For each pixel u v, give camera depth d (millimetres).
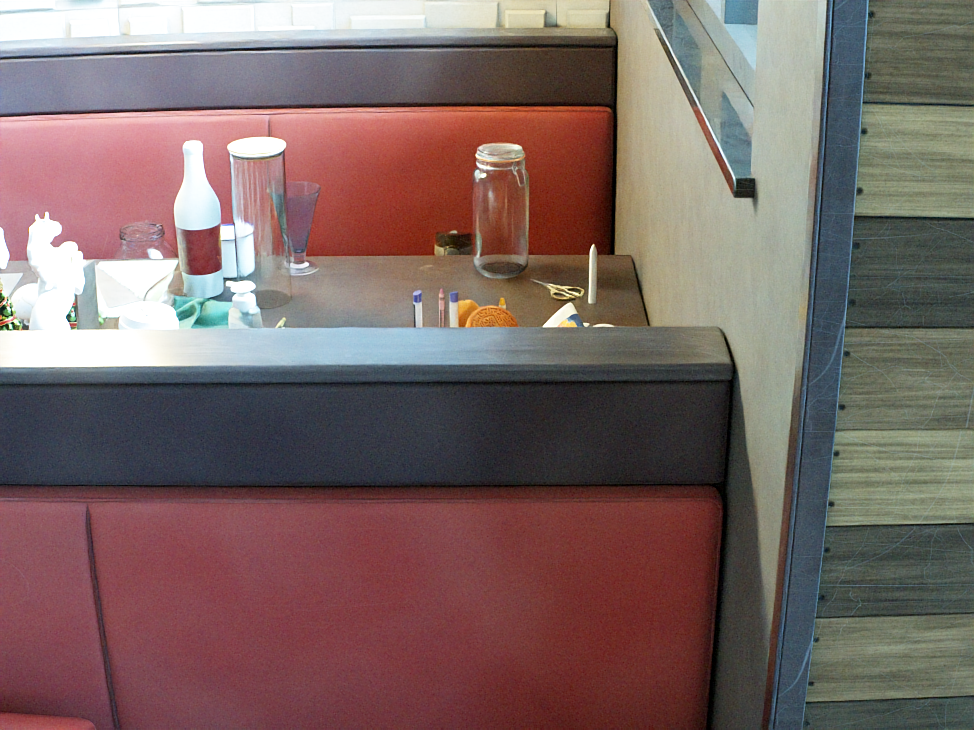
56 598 1868
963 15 1268
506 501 1832
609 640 1894
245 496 1836
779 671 1519
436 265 3022
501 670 1910
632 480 1846
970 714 1556
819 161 1308
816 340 1375
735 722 1786
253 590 1861
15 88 3386
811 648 1507
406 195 3459
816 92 1305
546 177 3446
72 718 1853
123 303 2838
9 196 3451
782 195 1498
